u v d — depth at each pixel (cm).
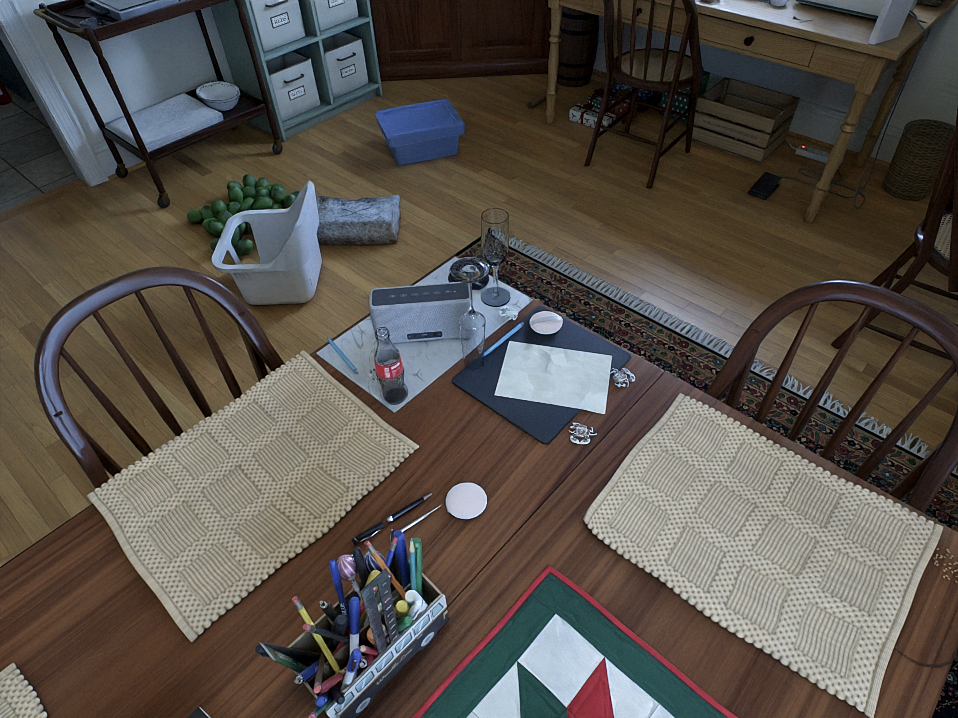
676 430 111.9
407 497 104.7
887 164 307.0
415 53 376.9
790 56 243.9
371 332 131.3
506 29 369.8
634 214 285.3
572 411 115.7
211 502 104.4
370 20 341.1
